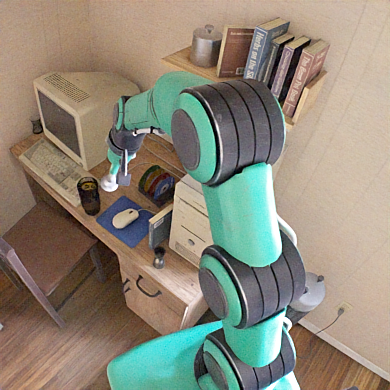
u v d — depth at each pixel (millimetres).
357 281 1357
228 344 389
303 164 1197
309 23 859
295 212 1368
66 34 1364
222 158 269
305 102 862
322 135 1071
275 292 311
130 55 1417
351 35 800
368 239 1189
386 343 1458
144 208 1332
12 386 1382
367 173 1036
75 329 1666
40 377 1453
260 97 281
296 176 1252
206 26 963
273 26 824
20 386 1394
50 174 1351
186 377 492
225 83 288
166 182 1305
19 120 1432
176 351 519
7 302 1683
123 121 552
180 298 1111
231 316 315
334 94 952
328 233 1313
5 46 1131
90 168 1340
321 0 789
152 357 507
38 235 1498
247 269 307
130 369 488
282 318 353
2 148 1430
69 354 1569
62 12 1263
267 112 279
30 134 1543
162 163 1502
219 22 1046
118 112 553
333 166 1114
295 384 499
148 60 1369
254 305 302
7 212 1683
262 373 375
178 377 490
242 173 286
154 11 1178
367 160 1009
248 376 368
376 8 702
